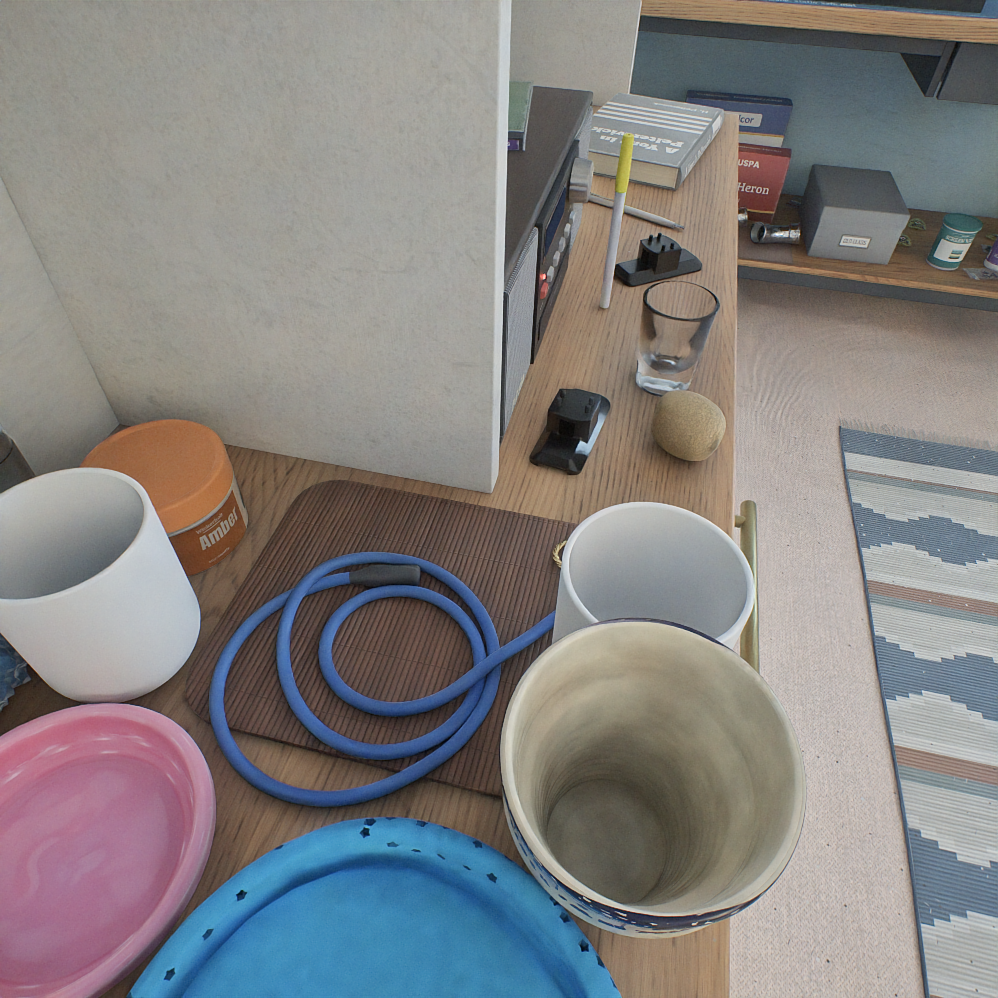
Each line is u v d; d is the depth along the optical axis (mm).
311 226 359
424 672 370
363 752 333
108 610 303
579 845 307
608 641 237
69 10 312
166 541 335
